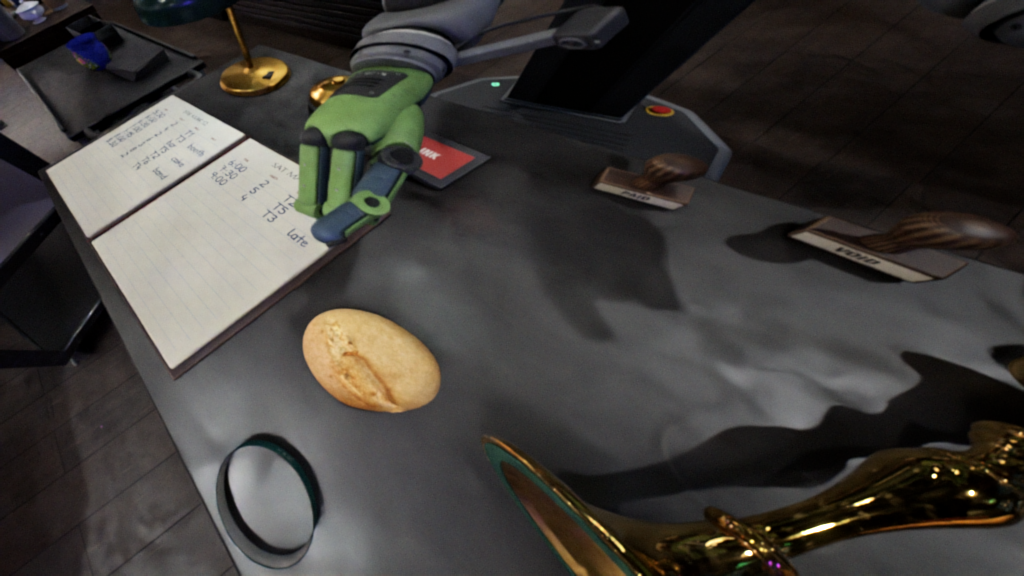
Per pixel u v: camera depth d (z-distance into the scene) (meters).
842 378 0.210
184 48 2.550
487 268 0.307
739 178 0.942
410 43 0.222
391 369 0.244
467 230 0.334
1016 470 0.155
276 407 0.285
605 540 0.143
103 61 0.984
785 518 0.161
